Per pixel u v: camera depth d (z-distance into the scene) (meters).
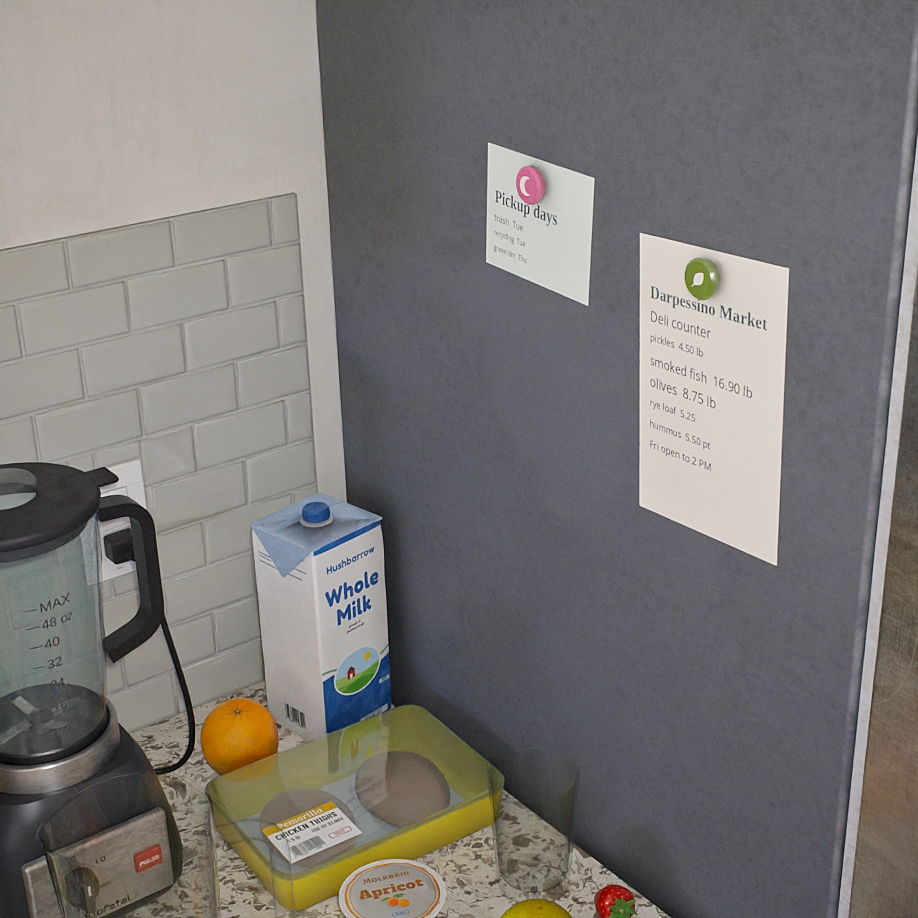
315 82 1.417
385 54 1.269
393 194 1.316
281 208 1.428
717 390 1.050
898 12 0.848
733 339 1.024
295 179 1.437
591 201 1.105
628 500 1.164
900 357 0.919
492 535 1.334
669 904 1.266
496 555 1.338
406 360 1.373
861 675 1.019
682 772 1.202
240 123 1.383
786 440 1.009
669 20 0.993
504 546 1.324
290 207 1.433
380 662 1.501
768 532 1.046
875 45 0.867
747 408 1.030
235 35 1.351
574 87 1.087
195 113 1.352
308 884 1.255
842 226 0.922
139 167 1.336
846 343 0.944
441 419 1.351
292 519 1.446
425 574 1.449
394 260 1.344
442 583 1.428
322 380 1.533
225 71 1.357
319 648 1.431
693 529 1.111
